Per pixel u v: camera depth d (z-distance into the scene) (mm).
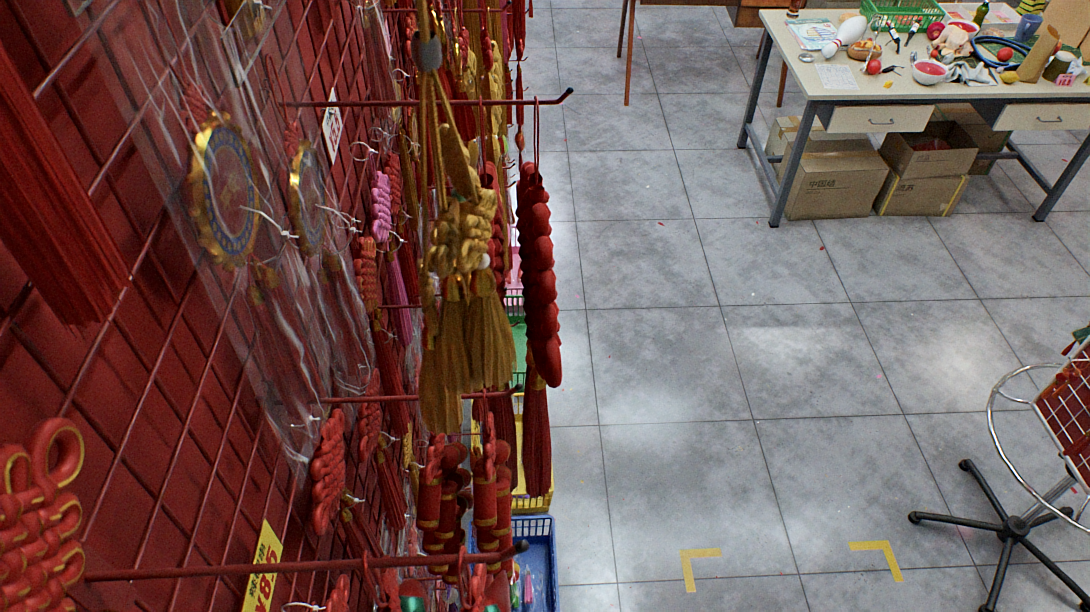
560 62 4563
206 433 485
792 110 4227
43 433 265
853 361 2903
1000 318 3089
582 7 5129
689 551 2328
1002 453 1925
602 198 3603
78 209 273
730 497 2467
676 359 2888
